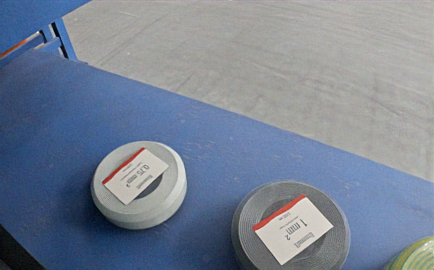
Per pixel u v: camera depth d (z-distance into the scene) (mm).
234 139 578
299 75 1034
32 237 429
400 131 821
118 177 461
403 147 775
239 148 561
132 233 441
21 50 997
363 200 465
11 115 662
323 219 394
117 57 1177
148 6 1576
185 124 612
